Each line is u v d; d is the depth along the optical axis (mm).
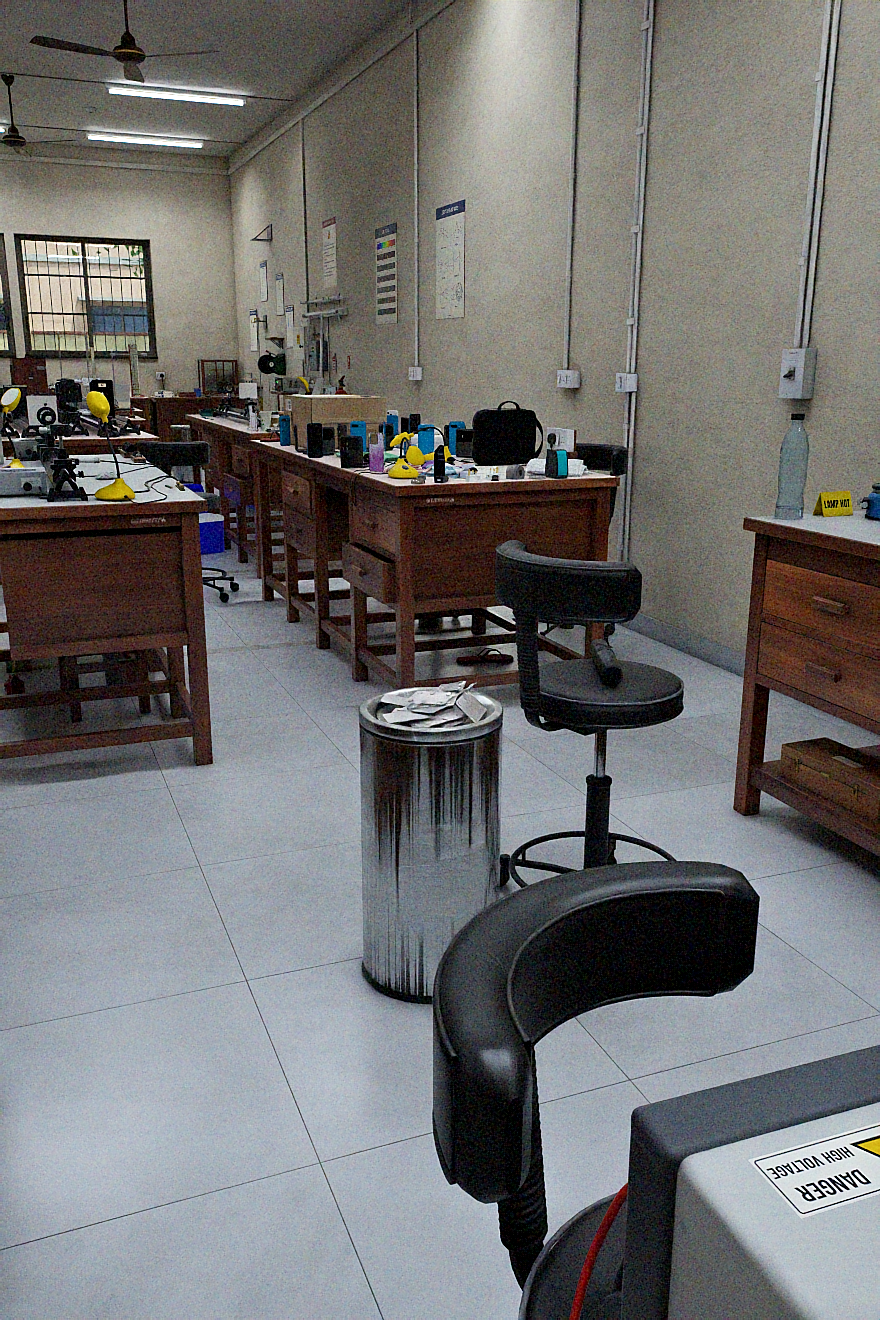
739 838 3103
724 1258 278
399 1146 1885
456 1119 760
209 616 5755
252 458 6580
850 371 3938
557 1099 2008
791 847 3047
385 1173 1823
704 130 4589
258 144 11668
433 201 7368
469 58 6636
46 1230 1706
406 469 4041
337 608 5953
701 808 3309
